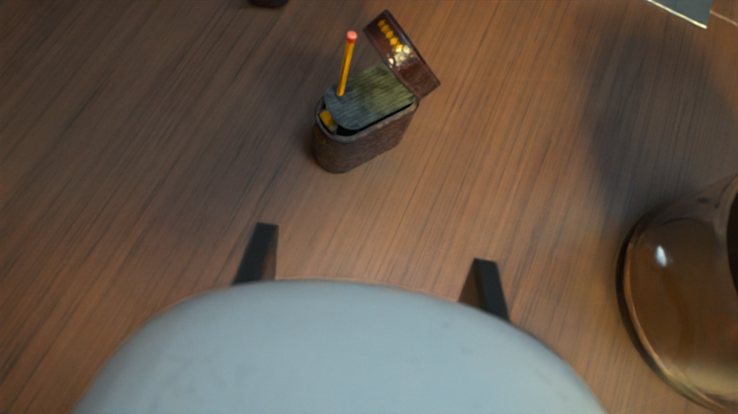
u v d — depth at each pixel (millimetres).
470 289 91
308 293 58
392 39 153
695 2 287
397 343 51
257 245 84
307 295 58
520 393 51
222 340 52
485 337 57
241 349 50
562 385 57
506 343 57
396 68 156
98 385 55
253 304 57
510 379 52
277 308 55
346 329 52
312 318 54
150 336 57
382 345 51
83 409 52
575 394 57
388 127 195
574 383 59
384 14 156
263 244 85
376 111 185
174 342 54
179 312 60
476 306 85
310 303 56
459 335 55
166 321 59
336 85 185
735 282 158
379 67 191
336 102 183
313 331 52
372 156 219
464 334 56
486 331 58
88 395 55
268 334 51
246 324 53
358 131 191
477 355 53
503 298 83
